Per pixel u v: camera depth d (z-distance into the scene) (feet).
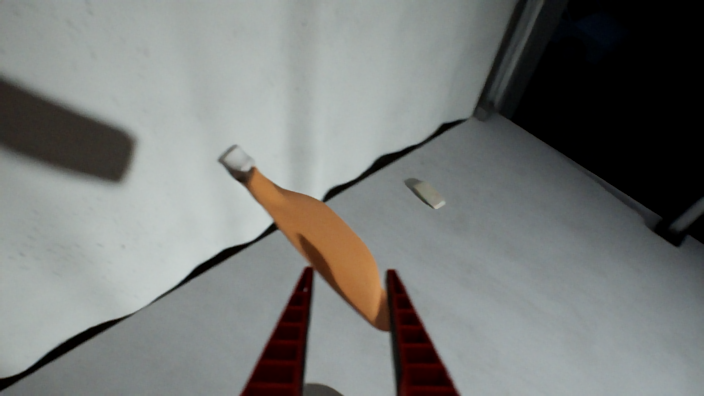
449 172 3.209
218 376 2.027
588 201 3.149
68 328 2.025
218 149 1.947
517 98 4.812
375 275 0.976
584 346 2.332
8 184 1.363
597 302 2.540
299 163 2.477
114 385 1.949
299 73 2.000
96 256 1.785
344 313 2.323
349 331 2.254
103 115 1.419
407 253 2.647
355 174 3.029
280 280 2.423
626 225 3.017
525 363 2.231
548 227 2.924
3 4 1.046
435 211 2.917
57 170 1.425
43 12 1.114
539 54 4.377
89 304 1.996
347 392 2.039
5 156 1.291
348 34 2.074
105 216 1.690
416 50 2.611
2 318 1.695
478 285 2.538
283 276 2.443
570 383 2.180
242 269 2.446
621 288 2.630
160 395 1.941
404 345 0.532
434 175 3.168
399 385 0.512
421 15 2.418
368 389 2.059
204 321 2.208
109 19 1.264
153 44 1.424
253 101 1.887
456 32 2.709
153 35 1.406
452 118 3.645
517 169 3.317
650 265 2.783
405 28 2.392
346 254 0.849
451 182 3.135
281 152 2.365
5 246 1.520
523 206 3.040
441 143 3.442
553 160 3.443
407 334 0.565
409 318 0.595
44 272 1.711
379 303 0.868
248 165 0.750
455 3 2.509
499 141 3.542
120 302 2.084
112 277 1.929
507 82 3.472
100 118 1.416
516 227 2.893
